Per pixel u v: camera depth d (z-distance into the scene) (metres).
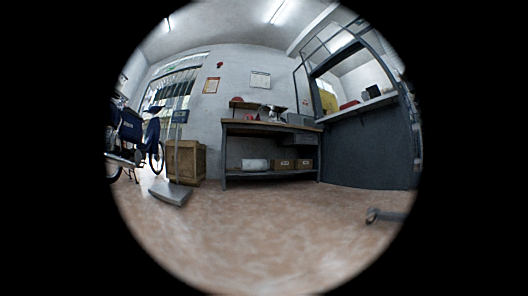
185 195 0.650
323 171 1.537
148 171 0.984
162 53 0.893
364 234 0.153
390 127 0.443
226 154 1.841
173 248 0.097
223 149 1.212
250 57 2.136
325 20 0.532
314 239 0.329
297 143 1.503
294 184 1.584
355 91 2.566
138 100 0.996
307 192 1.151
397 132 0.330
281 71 2.329
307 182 1.650
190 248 0.172
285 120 2.028
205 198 0.851
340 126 1.268
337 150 1.321
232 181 1.718
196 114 1.727
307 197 0.989
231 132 1.795
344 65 2.288
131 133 0.332
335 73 2.998
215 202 0.811
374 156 0.707
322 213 0.599
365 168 0.825
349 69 2.360
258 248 0.311
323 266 0.103
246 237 0.398
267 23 1.265
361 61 1.491
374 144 0.716
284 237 0.399
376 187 0.582
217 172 1.767
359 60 1.518
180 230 0.268
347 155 1.140
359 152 0.948
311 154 1.883
